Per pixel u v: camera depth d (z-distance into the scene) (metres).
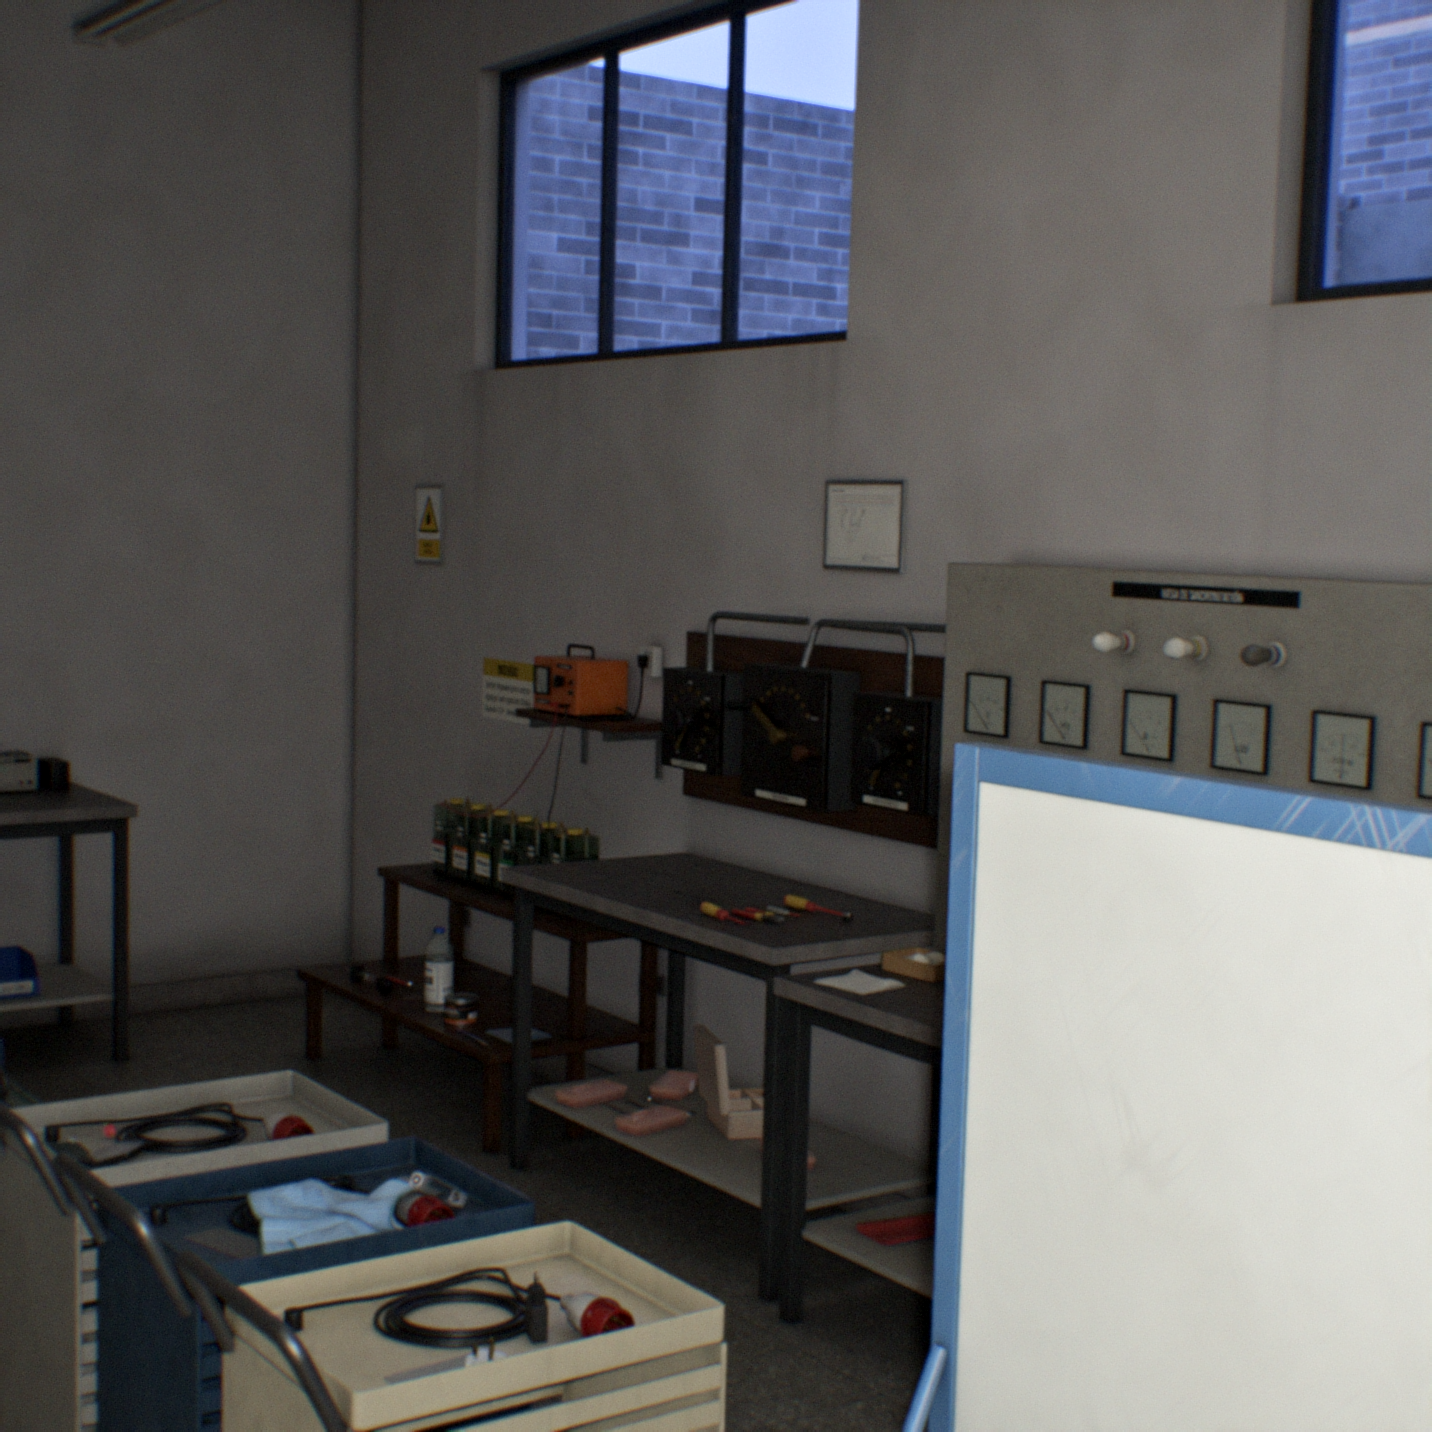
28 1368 3.513
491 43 6.990
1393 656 3.947
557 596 6.763
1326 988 1.263
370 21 7.696
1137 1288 1.396
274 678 7.804
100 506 7.367
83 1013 7.492
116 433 7.376
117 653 7.451
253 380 7.649
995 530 5.102
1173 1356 1.372
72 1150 3.542
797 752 5.497
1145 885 1.378
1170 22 4.600
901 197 5.342
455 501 7.292
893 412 5.395
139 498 7.445
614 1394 2.706
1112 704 4.534
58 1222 3.360
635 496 6.377
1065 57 4.861
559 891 5.613
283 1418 2.662
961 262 5.169
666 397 6.225
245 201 7.569
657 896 5.476
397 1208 3.201
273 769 7.835
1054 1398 1.463
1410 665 3.917
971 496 5.167
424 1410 2.544
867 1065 5.566
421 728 7.552
